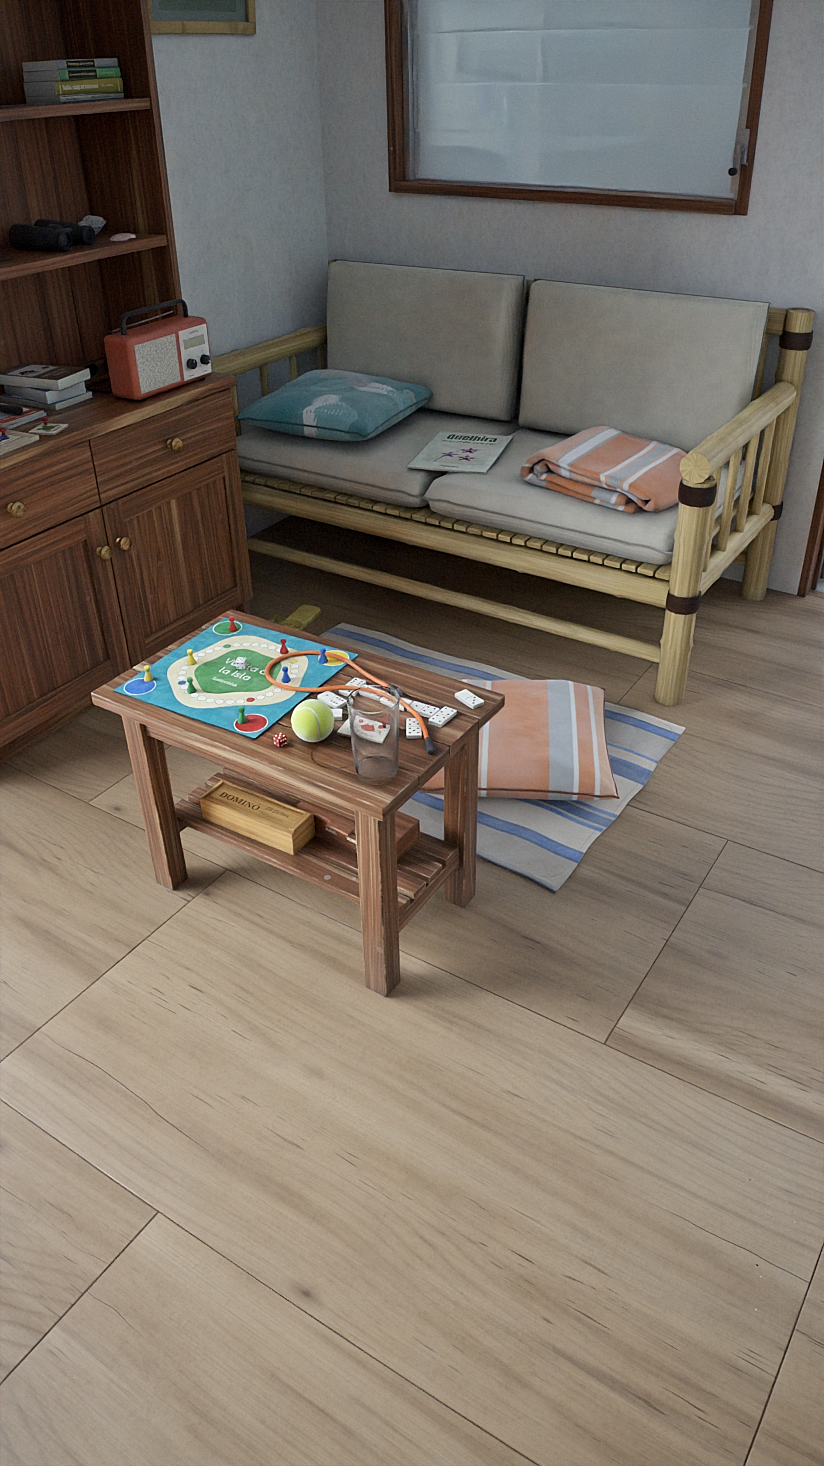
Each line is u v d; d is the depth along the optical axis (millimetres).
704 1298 1300
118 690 1731
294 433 2841
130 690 1731
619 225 2747
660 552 2351
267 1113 1549
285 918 1901
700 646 2730
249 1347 1258
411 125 2972
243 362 2927
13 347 2412
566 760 2122
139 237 2359
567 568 2470
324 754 1572
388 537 2727
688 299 2545
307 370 3378
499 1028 1680
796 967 1778
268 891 1962
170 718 1662
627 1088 1577
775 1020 1681
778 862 2008
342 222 3203
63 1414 1189
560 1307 1296
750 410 2393
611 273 2823
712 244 2641
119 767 2307
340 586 3061
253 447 2901
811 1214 1393
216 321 2967
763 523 2723
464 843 1827
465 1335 1268
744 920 1877
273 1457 1152
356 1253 1362
